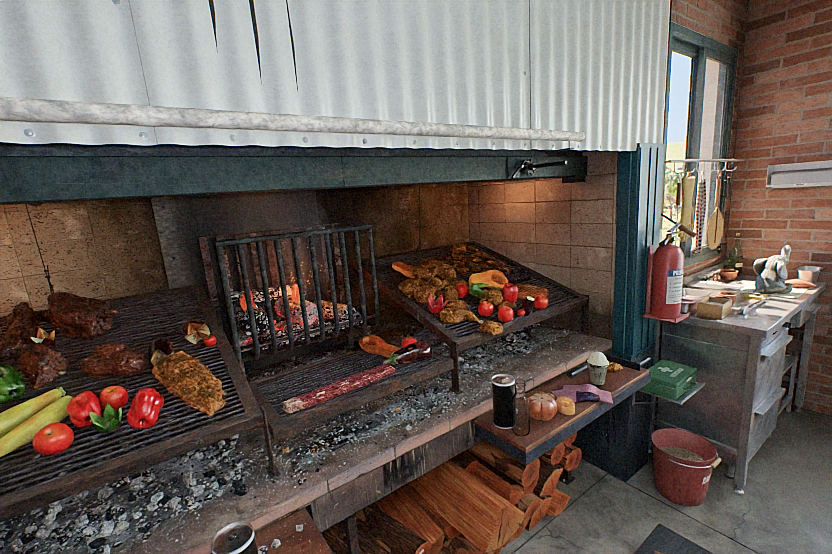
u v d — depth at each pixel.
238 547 0.824
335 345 2.310
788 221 2.620
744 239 2.824
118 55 0.725
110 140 0.727
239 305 1.873
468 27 1.180
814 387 2.663
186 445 1.064
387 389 1.429
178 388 1.192
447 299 1.907
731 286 2.337
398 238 2.480
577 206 2.115
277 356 2.113
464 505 1.603
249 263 1.970
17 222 1.479
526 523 1.766
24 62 0.656
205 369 1.261
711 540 1.790
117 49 0.723
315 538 1.053
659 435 2.152
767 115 2.611
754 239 2.780
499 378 1.480
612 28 1.588
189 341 1.420
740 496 2.022
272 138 0.904
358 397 1.361
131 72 0.742
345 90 0.975
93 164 0.899
